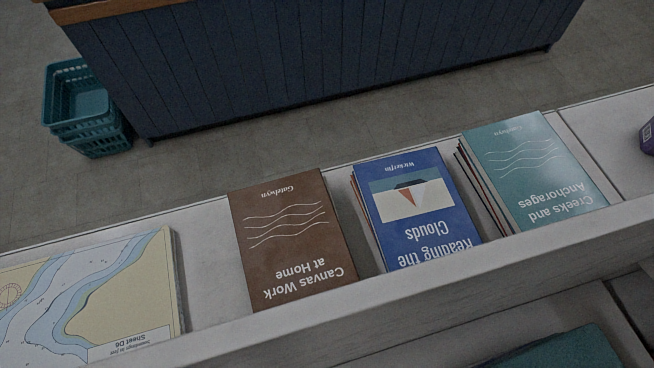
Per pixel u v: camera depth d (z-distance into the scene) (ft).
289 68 5.971
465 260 0.974
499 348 2.270
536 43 7.210
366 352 2.073
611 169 2.240
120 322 1.797
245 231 1.849
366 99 7.147
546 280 1.576
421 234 1.907
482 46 6.840
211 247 2.041
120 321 1.799
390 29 5.892
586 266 1.563
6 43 8.005
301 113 7.007
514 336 2.301
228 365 1.035
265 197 1.936
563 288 2.282
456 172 2.244
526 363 1.744
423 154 2.135
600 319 2.341
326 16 5.357
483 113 6.953
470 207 2.134
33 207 6.153
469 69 7.480
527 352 1.778
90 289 1.873
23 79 7.505
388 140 6.693
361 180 2.060
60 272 1.916
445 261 0.974
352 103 7.105
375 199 2.004
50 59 7.762
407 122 6.877
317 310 0.920
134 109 5.773
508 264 0.972
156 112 5.948
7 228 5.982
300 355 1.317
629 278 2.919
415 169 2.089
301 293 1.703
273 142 6.704
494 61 7.575
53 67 6.242
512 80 7.328
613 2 8.383
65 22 4.360
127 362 0.870
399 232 1.914
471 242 1.883
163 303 1.836
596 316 2.350
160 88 5.582
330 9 5.280
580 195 1.919
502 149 2.057
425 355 2.257
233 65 5.611
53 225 5.997
